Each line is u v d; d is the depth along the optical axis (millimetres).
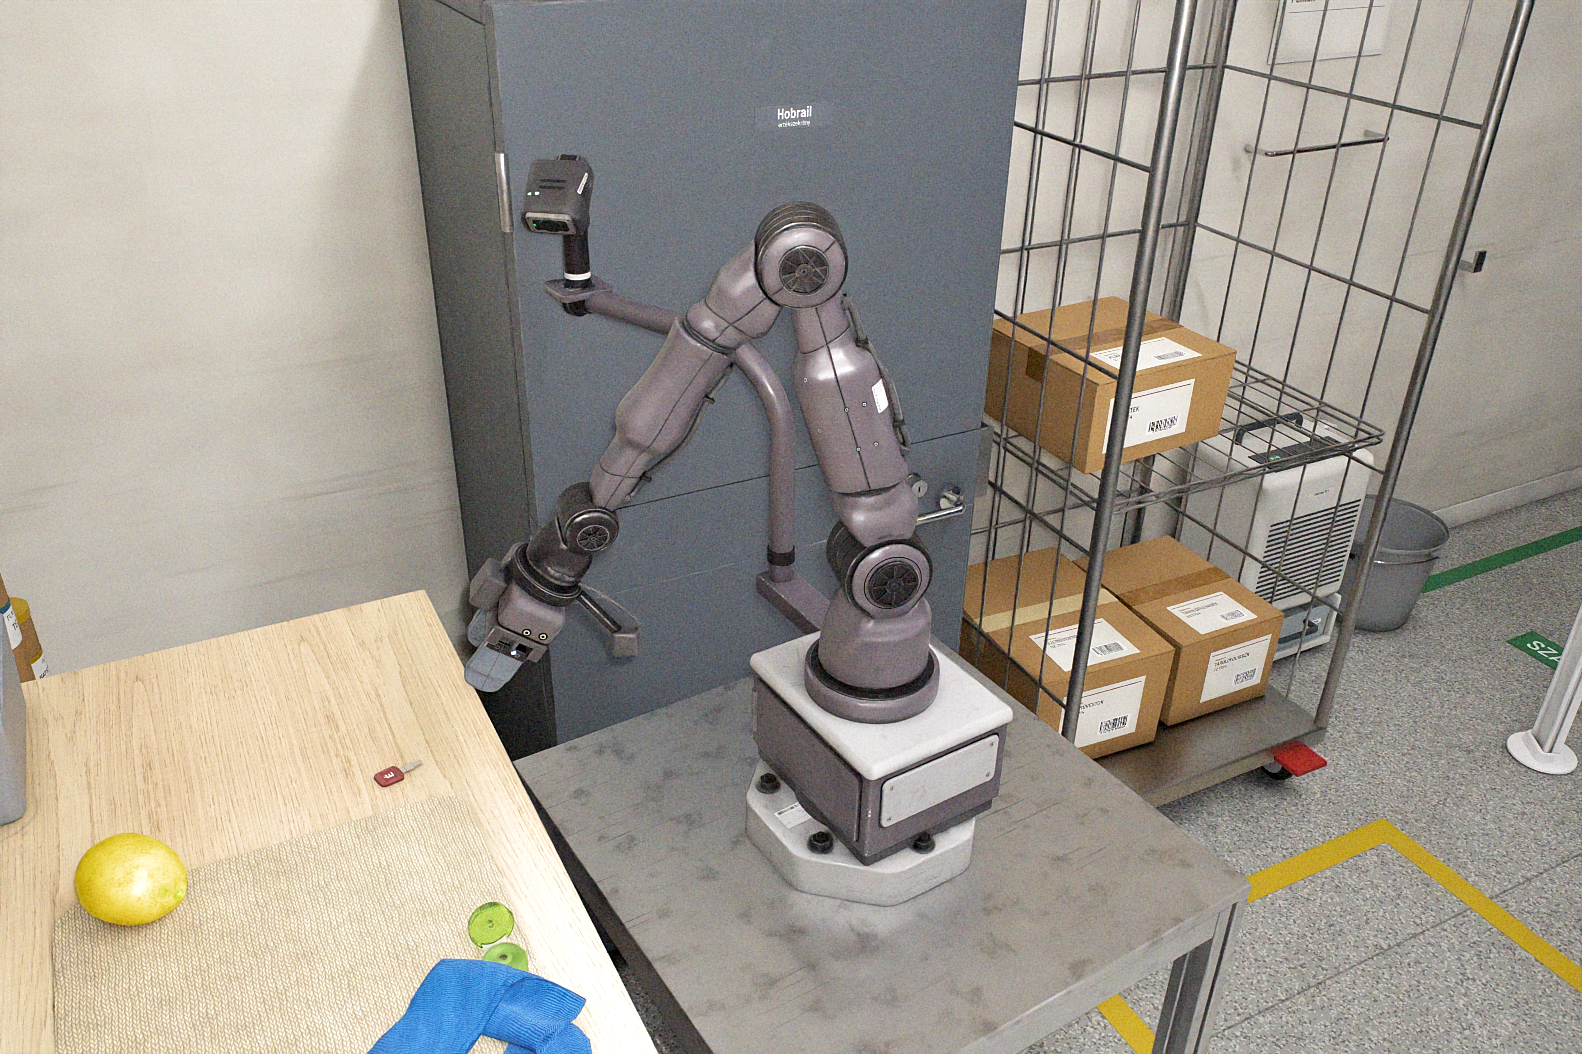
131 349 1799
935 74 1656
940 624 2130
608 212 1537
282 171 1784
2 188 1641
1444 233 3000
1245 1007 2147
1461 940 2281
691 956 1174
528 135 1452
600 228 1541
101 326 1768
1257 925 2304
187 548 1965
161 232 1749
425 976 1051
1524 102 2920
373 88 1790
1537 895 2378
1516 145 2975
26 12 1570
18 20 1570
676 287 1624
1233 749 2471
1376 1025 2120
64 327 1747
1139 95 2408
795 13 1532
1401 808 2578
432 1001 1010
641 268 1590
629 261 1578
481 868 1157
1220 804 2580
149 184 1716
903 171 1700
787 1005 1129
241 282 1826
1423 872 2425
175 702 1364
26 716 1340
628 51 1460
